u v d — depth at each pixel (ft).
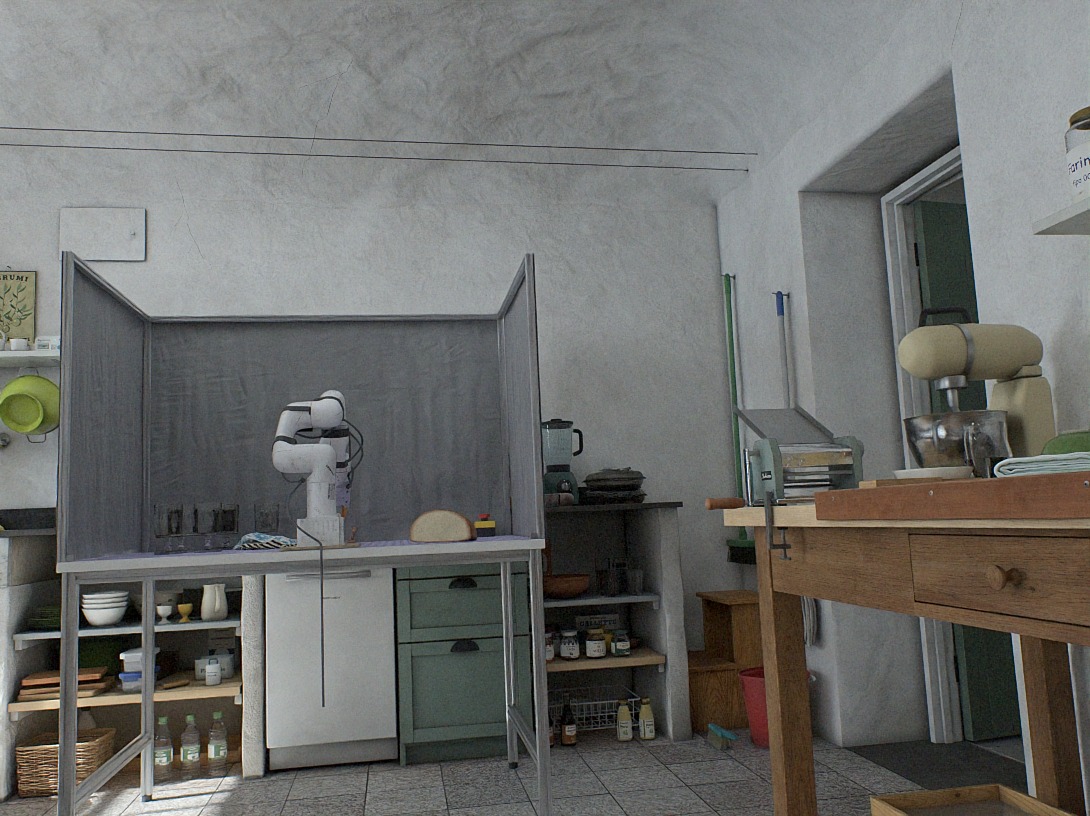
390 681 10.489
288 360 10.484
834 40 9.969
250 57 11.523
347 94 12.180
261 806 9.189
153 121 12.133
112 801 9.593
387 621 10.569
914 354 6.531
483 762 10.480
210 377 10.318
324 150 12.767
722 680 11.597
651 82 12.378
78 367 8.112
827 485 6.150
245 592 10.435
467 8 10.900
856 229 11.320
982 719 10.428
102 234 12.423
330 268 12.924
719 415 13.612
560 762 10.331
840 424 10.945
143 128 12.195
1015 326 6.689
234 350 10.402
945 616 4.327
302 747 10.497
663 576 11.287
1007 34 7.368
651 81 12.363
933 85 8.520
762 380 12.426
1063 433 5.083
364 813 8.820
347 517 10.364
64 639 7.404
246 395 10.352
